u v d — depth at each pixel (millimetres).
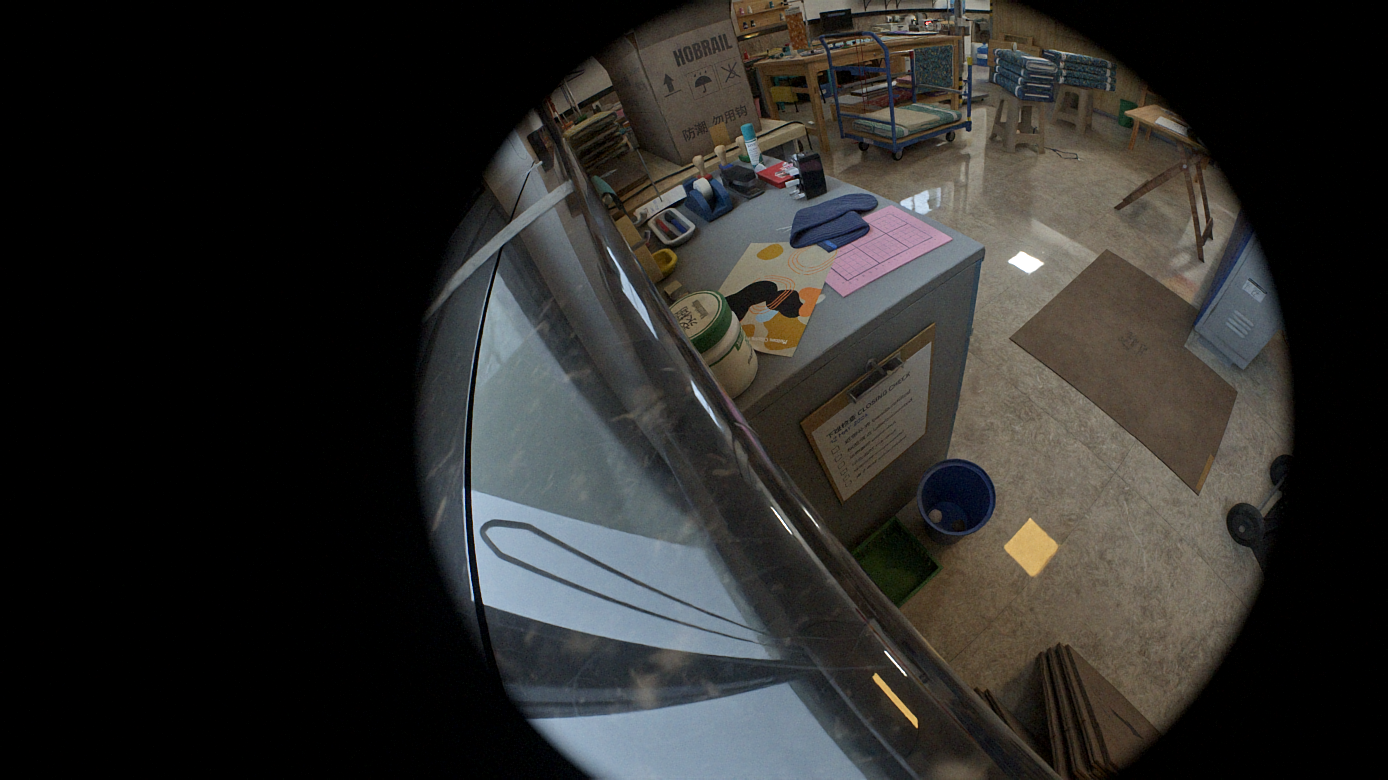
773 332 407
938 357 569
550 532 62
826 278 443
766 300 439
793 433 444
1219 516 878
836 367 415
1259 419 1003
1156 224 1712
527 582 56
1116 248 1603
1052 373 1261
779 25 3170
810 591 53
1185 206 1832
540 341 98
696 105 709
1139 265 1521
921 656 50
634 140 1063
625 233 363
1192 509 916
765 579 54
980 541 1009
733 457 68
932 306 462
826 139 2515
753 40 3159
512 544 61
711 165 774
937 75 2492
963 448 1165
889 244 465
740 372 349
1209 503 909
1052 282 1505
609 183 853
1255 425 996
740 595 53
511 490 69
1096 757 315
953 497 1046
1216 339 1107
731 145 835
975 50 4516
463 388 97
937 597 947
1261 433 973
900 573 994
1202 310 1107
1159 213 1780
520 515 65
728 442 71
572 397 81
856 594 55
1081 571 909
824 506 656
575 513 63
